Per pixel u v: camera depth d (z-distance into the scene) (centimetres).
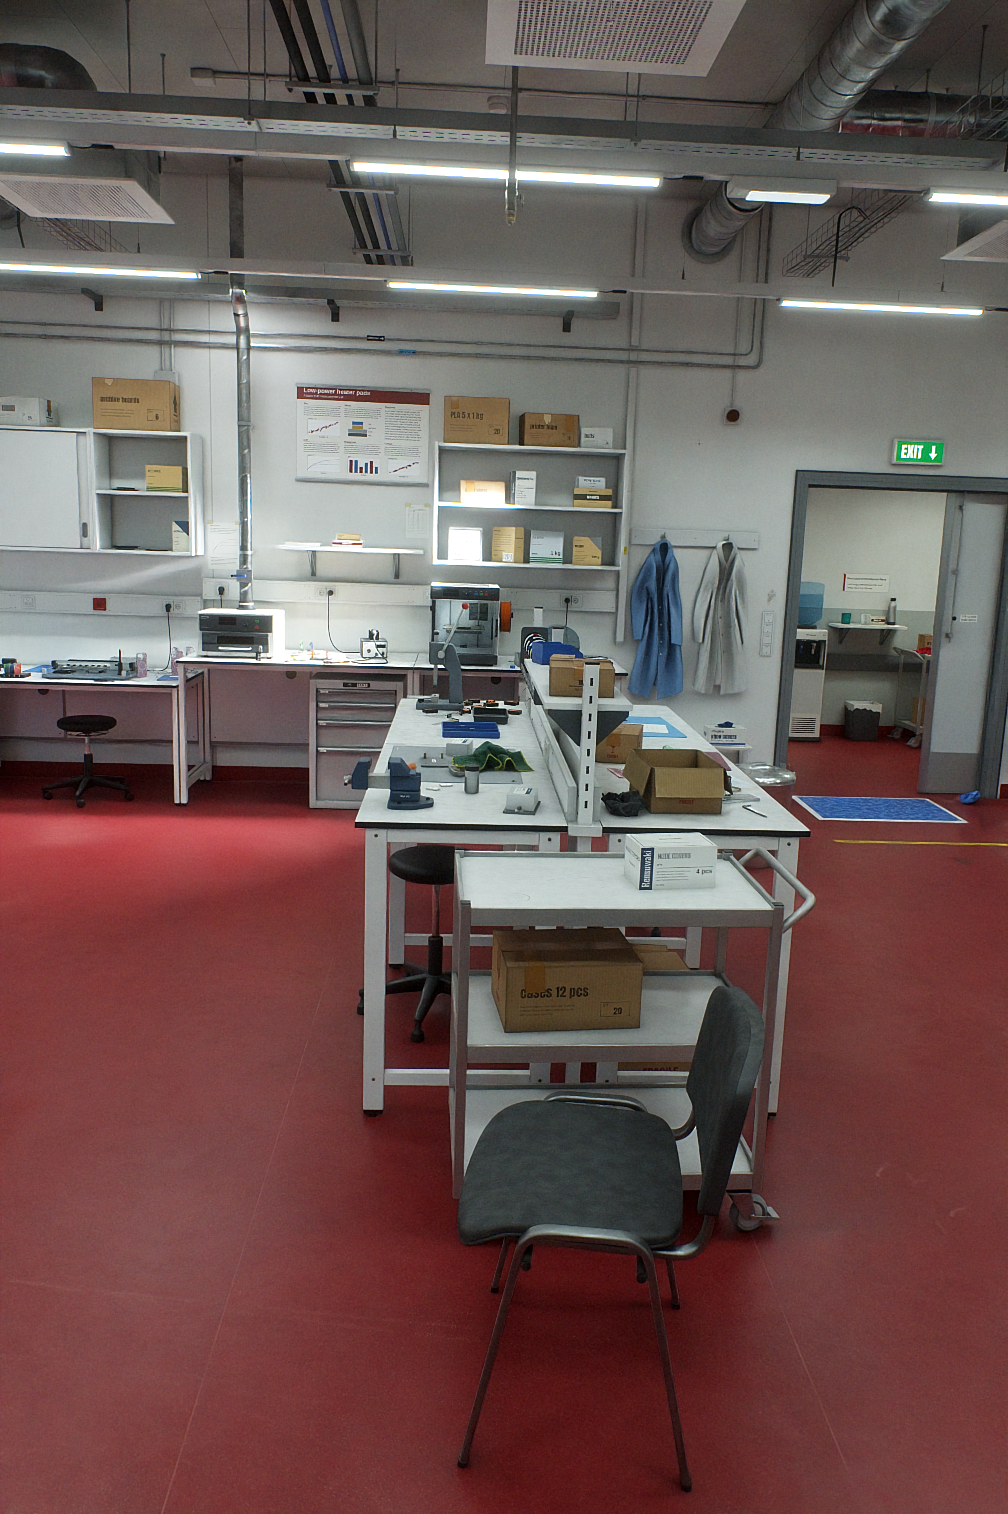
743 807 352.5
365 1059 334.8
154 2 470.7
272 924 497.9
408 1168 311.7
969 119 505.7
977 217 529.2
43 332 712.8
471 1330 249.4
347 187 537.5
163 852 600.1
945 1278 272.8
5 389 718.0
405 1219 288.6
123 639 750.7
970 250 539.2
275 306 716.7
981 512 773.3
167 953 460.3
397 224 606.5
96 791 728.7
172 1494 204.7
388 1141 325.1
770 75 522.5
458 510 743.5
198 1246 275.0
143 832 637.1
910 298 616.4
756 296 614.4
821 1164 321.0
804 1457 218.0
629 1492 208.6
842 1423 226.7
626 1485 210.1
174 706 685.4
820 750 962.8
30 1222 282.0
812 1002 434.0
